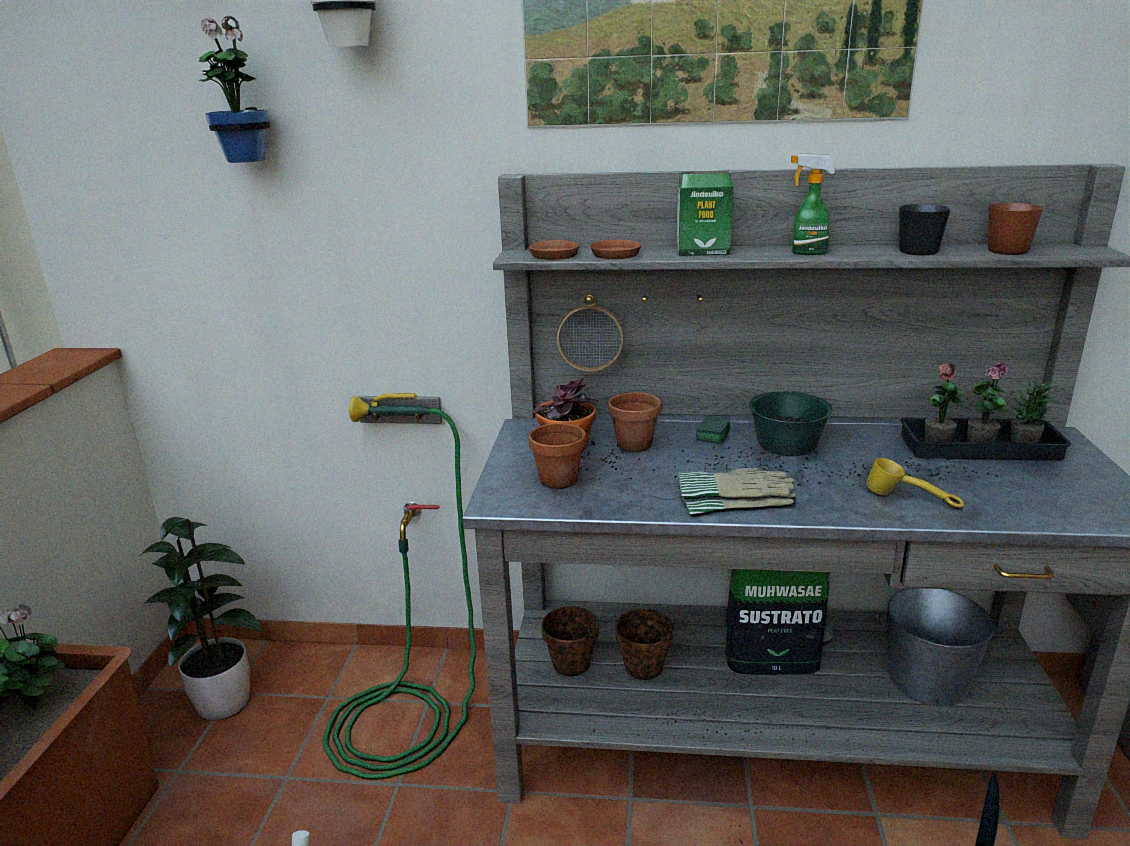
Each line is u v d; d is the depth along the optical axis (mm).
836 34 1878
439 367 2315
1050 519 1697
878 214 1990
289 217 2186
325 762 2275
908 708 2094
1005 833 2008
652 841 2015
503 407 2344
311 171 2131
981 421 1996
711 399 2224
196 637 2338
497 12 1937
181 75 2068
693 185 1900
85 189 2212
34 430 2099
